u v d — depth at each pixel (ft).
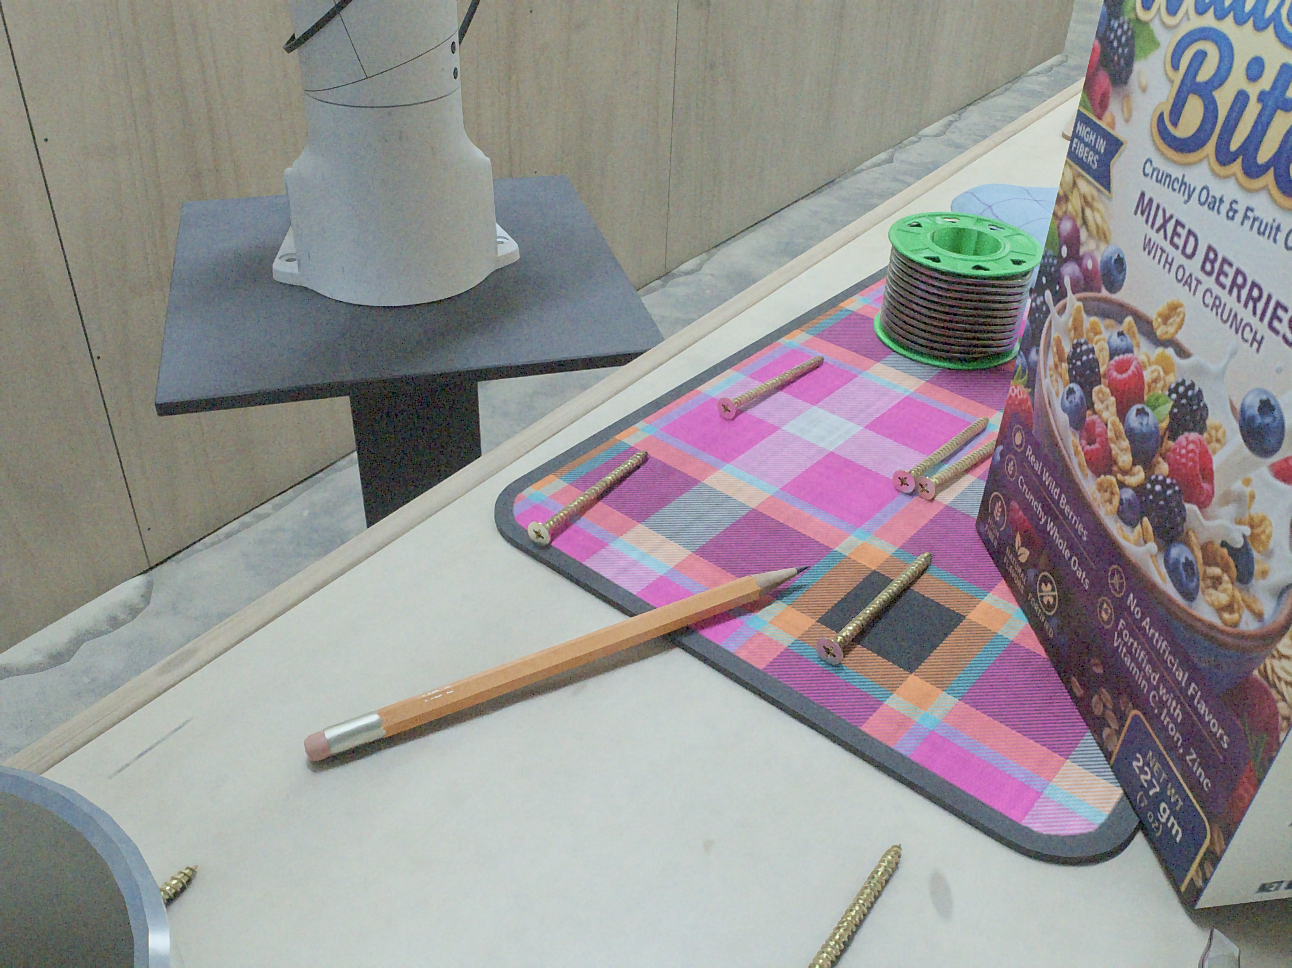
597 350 2.581
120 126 3.982
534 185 3.385
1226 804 0.770
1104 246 0.901
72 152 3.874
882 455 1.291
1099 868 0.858
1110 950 0.801
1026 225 1.678
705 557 1.132
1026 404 1.052
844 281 1.680
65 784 0.885
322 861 0.839
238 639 1.028
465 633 1.044
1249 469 0.733
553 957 0.784
